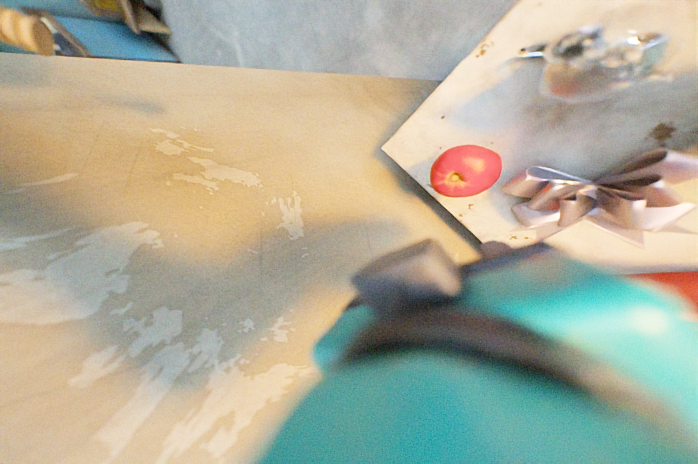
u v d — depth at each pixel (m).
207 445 0.127
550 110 0.163
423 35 0.716
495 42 0.159
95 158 0.174
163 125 0.213
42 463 0.103
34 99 0.176
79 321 0.129
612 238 0.189
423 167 0.259
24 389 0.110
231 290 0.170
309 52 1.013
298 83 0.349
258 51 1.202
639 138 0.145
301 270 0.202
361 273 0.070
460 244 0.326
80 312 0.131
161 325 0.143
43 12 1.428
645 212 0.159
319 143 0.300
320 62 1.010
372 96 0.440
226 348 0.152
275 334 0.168
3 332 0.116
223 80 0.279
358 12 0.789
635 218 0.146
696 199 0.147
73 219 0.150
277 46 1.103
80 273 0.139
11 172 0.148
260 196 0.221
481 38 0.637
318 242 0.224
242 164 0.230
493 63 0.166
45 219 0.144
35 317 0.123
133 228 0.162
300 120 0.306
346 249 0.234
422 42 0.729
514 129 0.183
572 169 0.176
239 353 0.154
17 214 0.140
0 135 0.156
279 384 0.155
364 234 0.255
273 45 1.114
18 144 0.157
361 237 0.251
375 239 0.259
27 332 0.119
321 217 0.241
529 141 0.182
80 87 0.197
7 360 0.112
